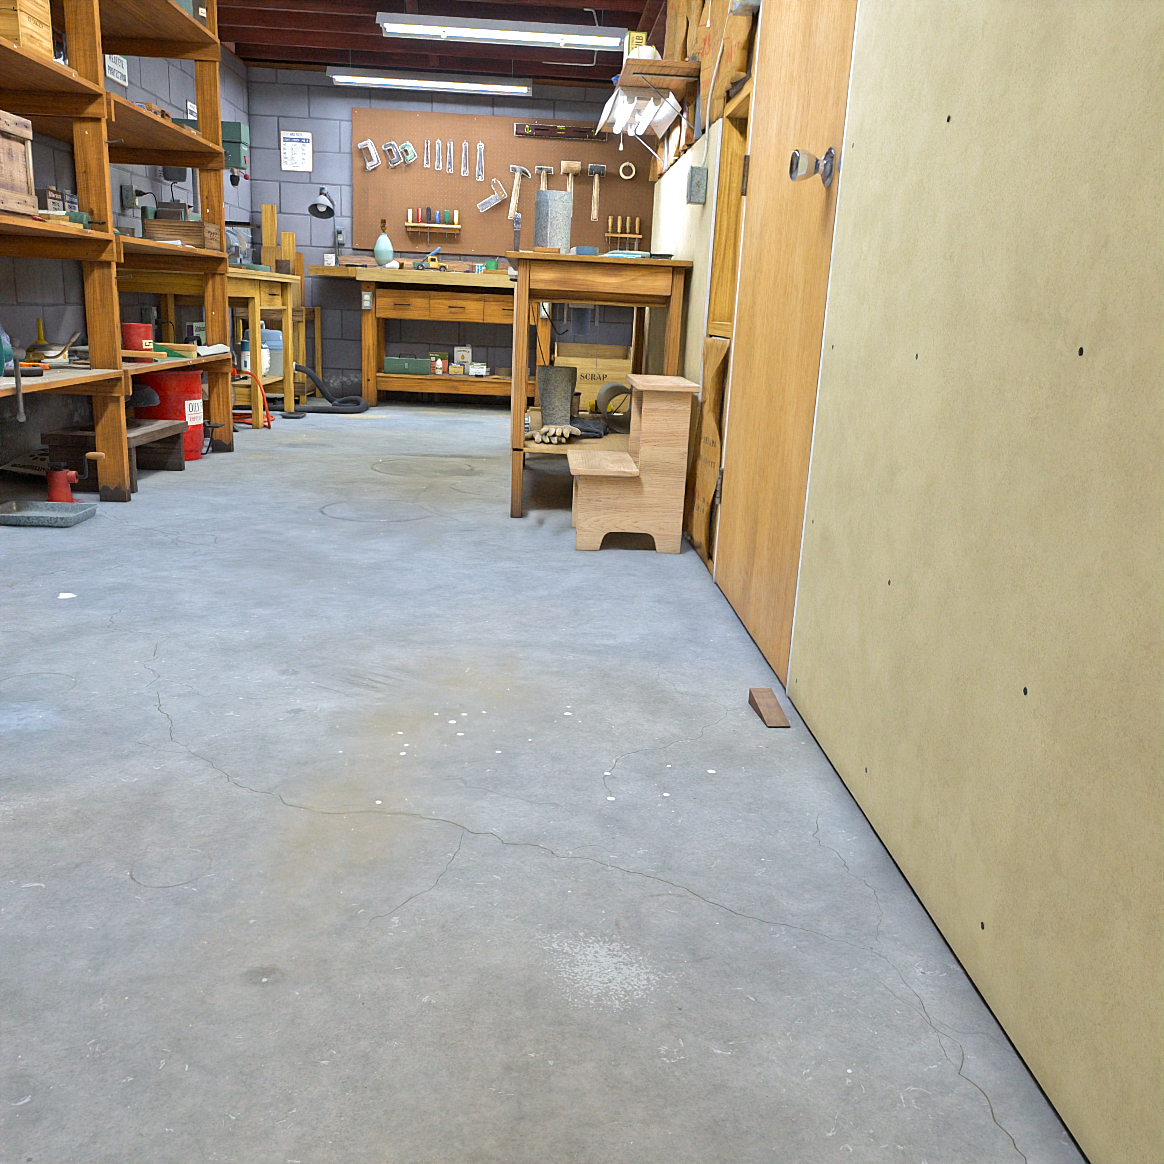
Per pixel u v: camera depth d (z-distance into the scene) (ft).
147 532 9.906
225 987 3.491
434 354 23.043
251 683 6.214
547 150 22.659
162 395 13.737
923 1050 3.353
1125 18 2.901
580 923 3.953
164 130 12.252
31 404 13.100
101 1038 3.227
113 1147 2.821
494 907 4.030
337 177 22.696
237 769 5.087
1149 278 2.744
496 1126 2.958
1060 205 3.227
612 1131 2.960
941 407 4.110
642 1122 2.998
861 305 5.164
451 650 6.977
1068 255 3.167
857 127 5.332
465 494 12.674
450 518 11.227
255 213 22.814
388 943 3.773
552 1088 3.112
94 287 10.642
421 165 22.625
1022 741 3.351
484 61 21.910
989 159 3.749
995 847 3.514
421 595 8.243
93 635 6.926
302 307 21.607
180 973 3.551
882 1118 3.058
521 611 7.944
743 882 4.295
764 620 7.085
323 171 22.652
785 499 6.621
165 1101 2.989
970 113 3.929
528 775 5.177
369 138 22.439
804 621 6.014
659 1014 3.463
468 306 21.871
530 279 10.779
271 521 10.647
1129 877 2.740
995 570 3.586
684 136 11.542
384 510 11.478
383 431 18.295
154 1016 3.336
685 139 11.176
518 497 11.359
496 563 9.377
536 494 12.908
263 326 21.210
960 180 4.001
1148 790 2.671
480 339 23.722
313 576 8.644
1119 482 2.851
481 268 22.687
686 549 10.304
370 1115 2.975
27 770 4.969
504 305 21.898
